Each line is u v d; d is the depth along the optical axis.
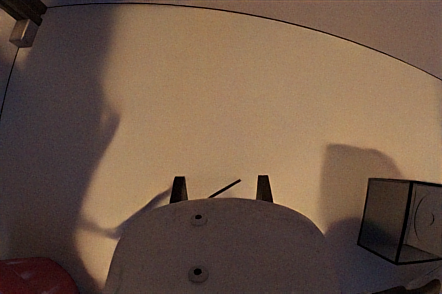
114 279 0.065
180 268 0.059
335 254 0.261
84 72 0.261
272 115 0.264
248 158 0.262
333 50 0.269
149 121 0.261
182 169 0.260
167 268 0.060
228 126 0.263
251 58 0.266
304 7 0.231
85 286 0.252
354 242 0.262
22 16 0.227
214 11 0.267
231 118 0.263
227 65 0.265
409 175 0.267
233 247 0.064
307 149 0.264
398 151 0.267
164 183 0.259
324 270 0.065
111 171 0.258
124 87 0.262
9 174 0.254
